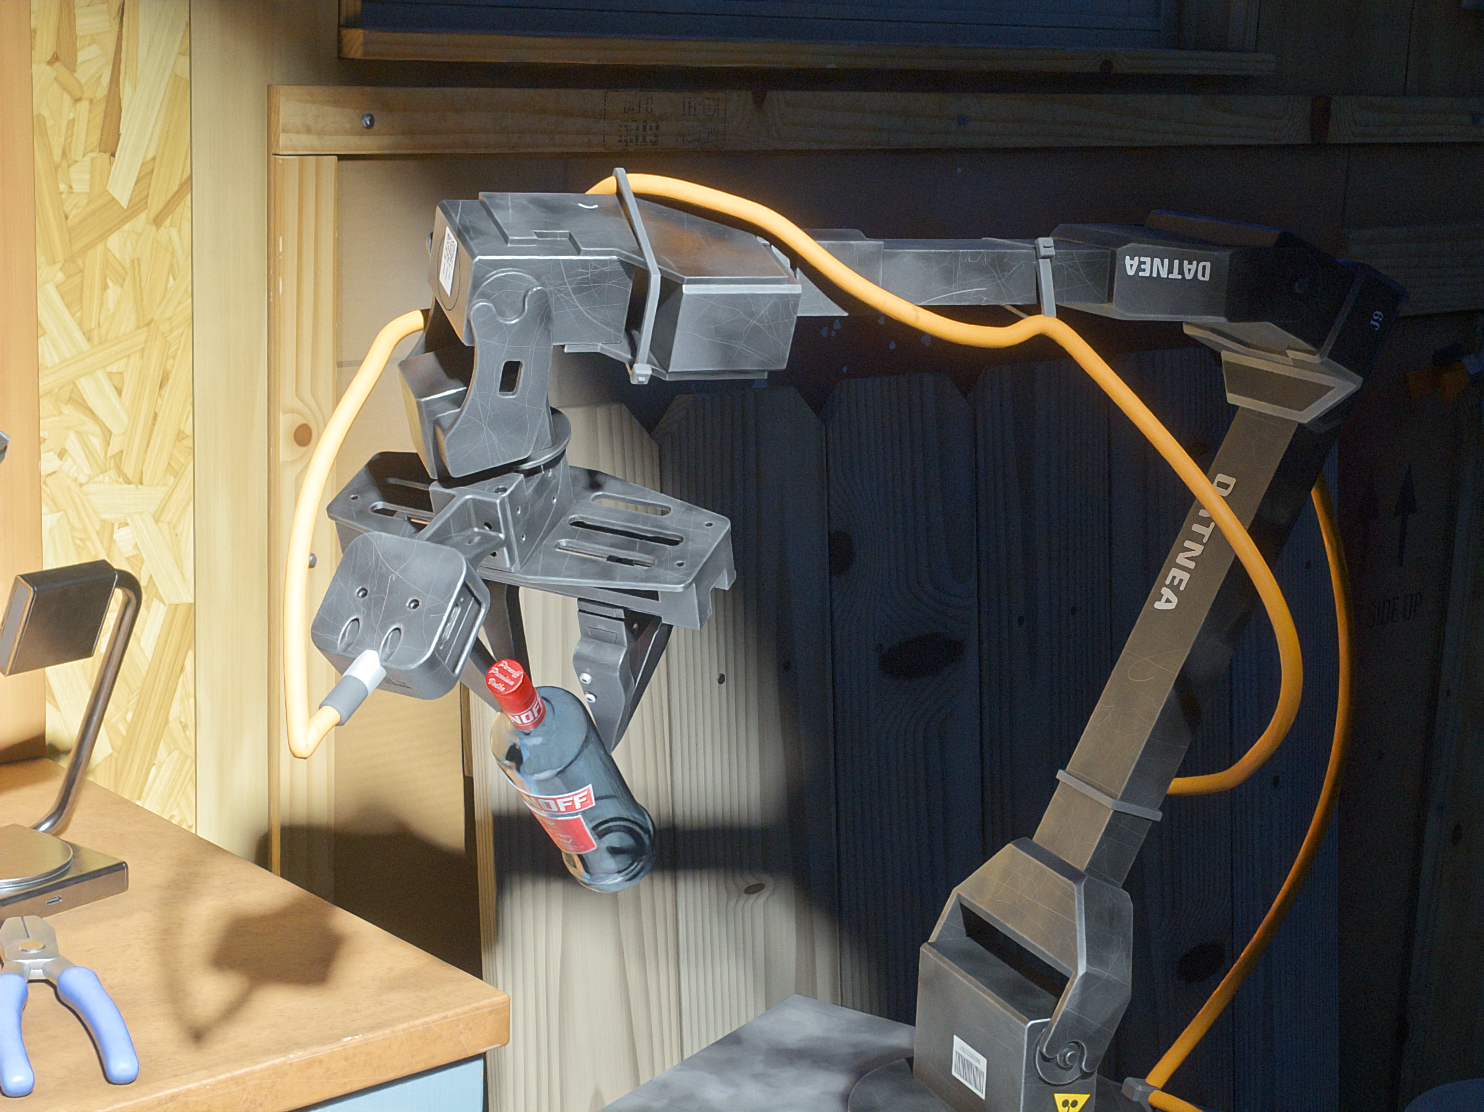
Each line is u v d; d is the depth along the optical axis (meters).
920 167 1.856
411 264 1.572
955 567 1.882
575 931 1.665
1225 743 2.120
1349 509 2.308
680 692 1.710
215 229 1.482
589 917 1.673
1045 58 1.900
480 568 0.906
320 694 1.574
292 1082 1.061
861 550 1.815
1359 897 2.442
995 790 1.932
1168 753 1.002
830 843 1.817
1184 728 1.002
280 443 1.521
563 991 1.663
